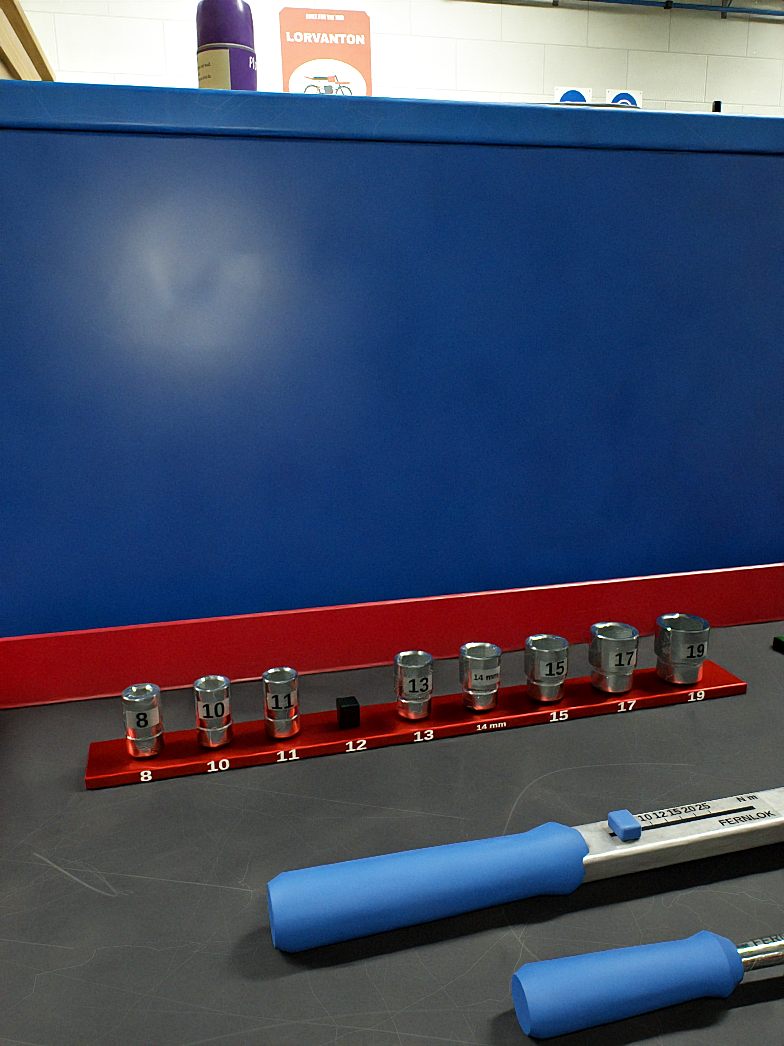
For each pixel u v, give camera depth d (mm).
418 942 272
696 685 438
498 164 477
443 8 3959
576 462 532
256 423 478
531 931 276
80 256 436
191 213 444
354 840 324
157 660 451
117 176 431
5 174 419
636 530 555
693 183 507
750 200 519
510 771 371
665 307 522
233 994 252
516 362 507
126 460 466
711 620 533
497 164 476
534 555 541
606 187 495
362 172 460
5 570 464
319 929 261
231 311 460
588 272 505
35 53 1700
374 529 510
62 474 459
